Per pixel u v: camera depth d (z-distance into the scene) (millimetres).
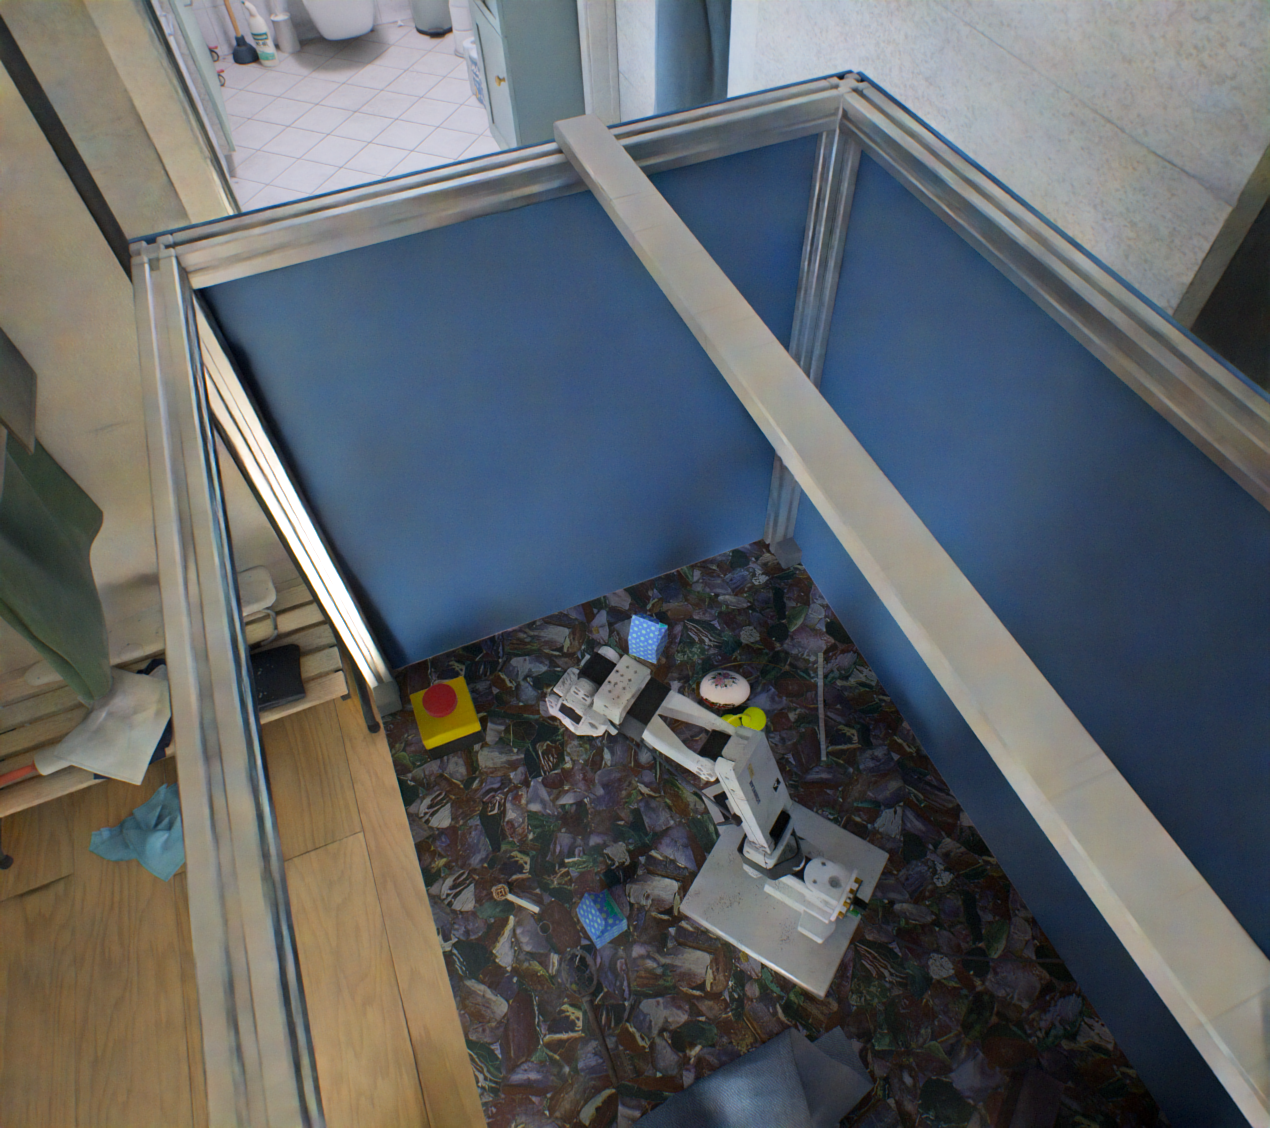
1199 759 626
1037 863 882
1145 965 310
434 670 1128
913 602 395
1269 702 553
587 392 899
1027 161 1015
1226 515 539
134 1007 1618
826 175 782
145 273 594
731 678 1055
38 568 1376
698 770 784
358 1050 1565
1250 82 746
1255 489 481
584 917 896
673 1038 865
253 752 397
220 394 704
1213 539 553
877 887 947
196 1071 1552
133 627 1779
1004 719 359
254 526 1954
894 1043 856
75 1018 1612
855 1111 823
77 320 1465
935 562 408
